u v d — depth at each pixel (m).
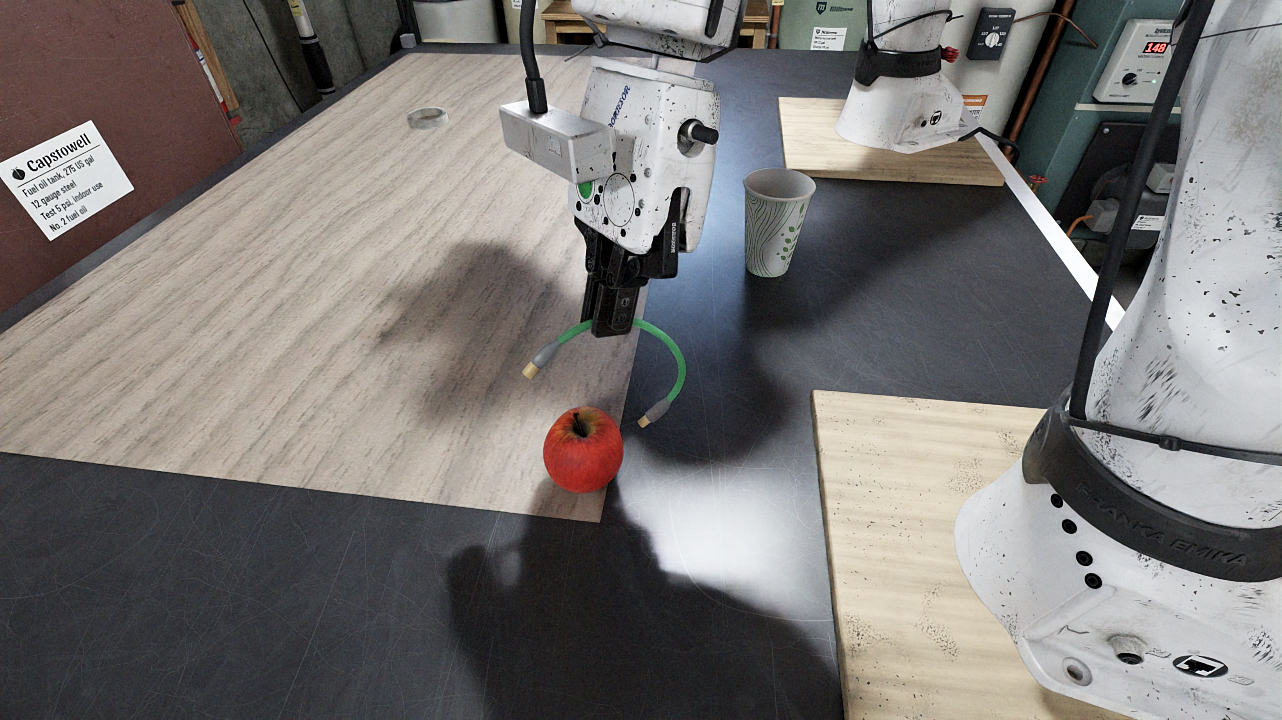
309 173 0.947
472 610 0.413
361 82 1.290
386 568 0.438
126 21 0.900
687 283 0.702
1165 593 0.310
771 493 0.481
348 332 0.644
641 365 0.597
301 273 0.732
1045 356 0.597
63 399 0.574
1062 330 0.627
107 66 0.875
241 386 0.583
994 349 0.606
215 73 1.876
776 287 0.693
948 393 0.561
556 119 0.318
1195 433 0.264
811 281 0.701
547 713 0.364
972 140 0.967
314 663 0.388
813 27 1.994
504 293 0.692
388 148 1.015
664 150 0.324
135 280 0.727
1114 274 0.289
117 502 0.484
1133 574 0.313
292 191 0.900
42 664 0.389
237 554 0.448
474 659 0.389
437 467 0.505
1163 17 1.679
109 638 0.402
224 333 0.646
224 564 0.442
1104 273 0.291
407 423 0.543
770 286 0.695
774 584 0.424
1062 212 2.088
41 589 0.428
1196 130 0.254
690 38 0.276
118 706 0.370
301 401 0.567
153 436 0.536
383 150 1.009
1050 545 0.346
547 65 1.354
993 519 0.394
